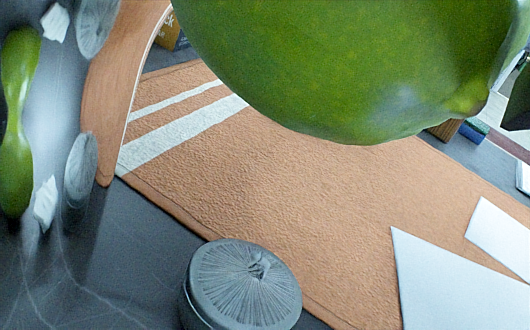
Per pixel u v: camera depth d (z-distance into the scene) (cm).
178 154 45.4
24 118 15.2
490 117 505.0
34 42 13.2
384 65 5.4
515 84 6.4
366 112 6.0
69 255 22.8
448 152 77.9
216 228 39.0
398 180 60.0
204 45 6.6
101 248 32.7
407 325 37.8
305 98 6.0
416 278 43.8
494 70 6.3
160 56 63.2
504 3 5.3
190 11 6.3
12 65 13.4
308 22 5.2
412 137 75.3
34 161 16.7
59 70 14.8
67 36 13.7
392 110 6.0
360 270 41.8
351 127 6.4
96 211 23.5
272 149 53.6
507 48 6.0
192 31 6.7
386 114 6.1
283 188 47.9
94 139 19.0
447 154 76.9
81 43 14.4
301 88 5.9
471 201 64.5
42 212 18.8
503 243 57.3
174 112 51.5
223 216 40.7
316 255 41.1
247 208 42.9
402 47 5.2
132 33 16.2
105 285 30.3
